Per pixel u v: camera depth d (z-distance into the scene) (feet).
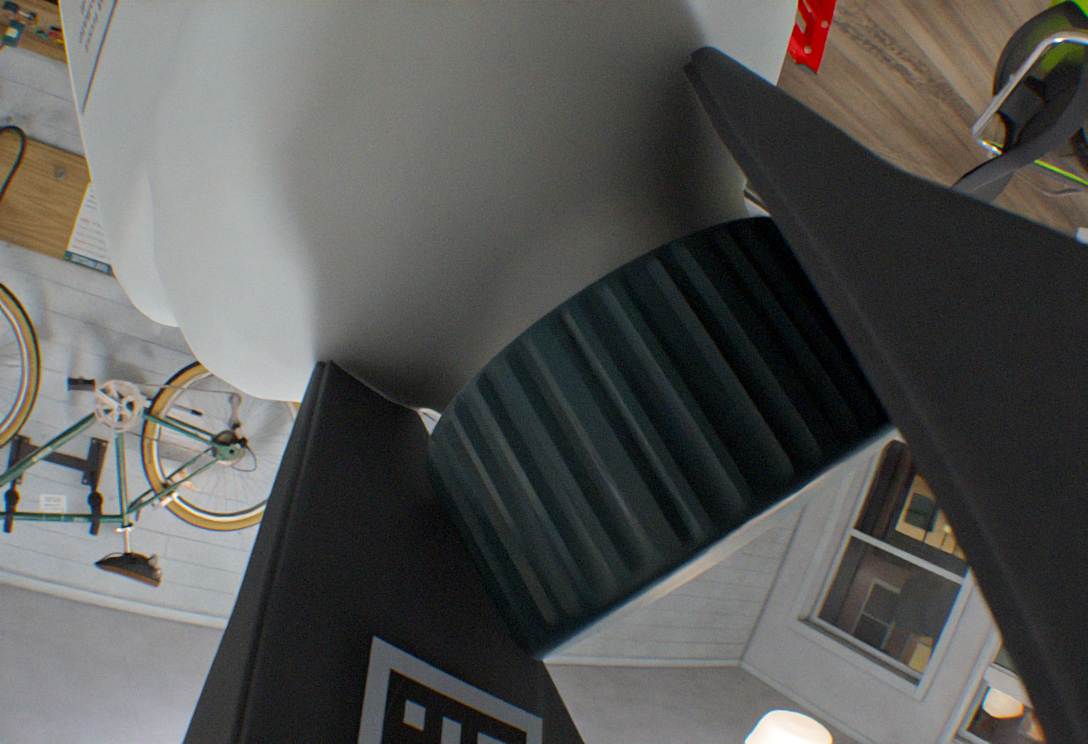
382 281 0.230
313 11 0.188
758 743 10.749
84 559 9.512
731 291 0.187
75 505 9.341
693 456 0.175
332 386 0.249
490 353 0.234
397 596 0.223
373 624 0.210
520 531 0.192
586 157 0.201
